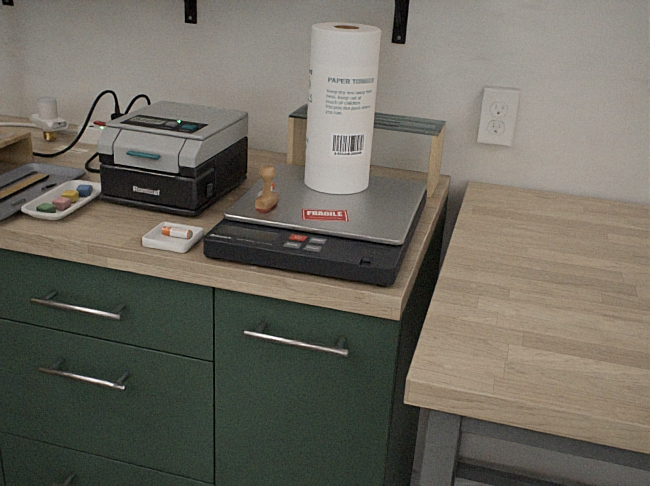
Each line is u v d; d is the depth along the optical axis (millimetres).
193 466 1332
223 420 1273
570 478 1809
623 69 1434
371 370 1154
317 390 1196
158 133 1287
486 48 1487
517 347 962
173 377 1267
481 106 1496
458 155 1584
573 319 1040
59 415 1375
